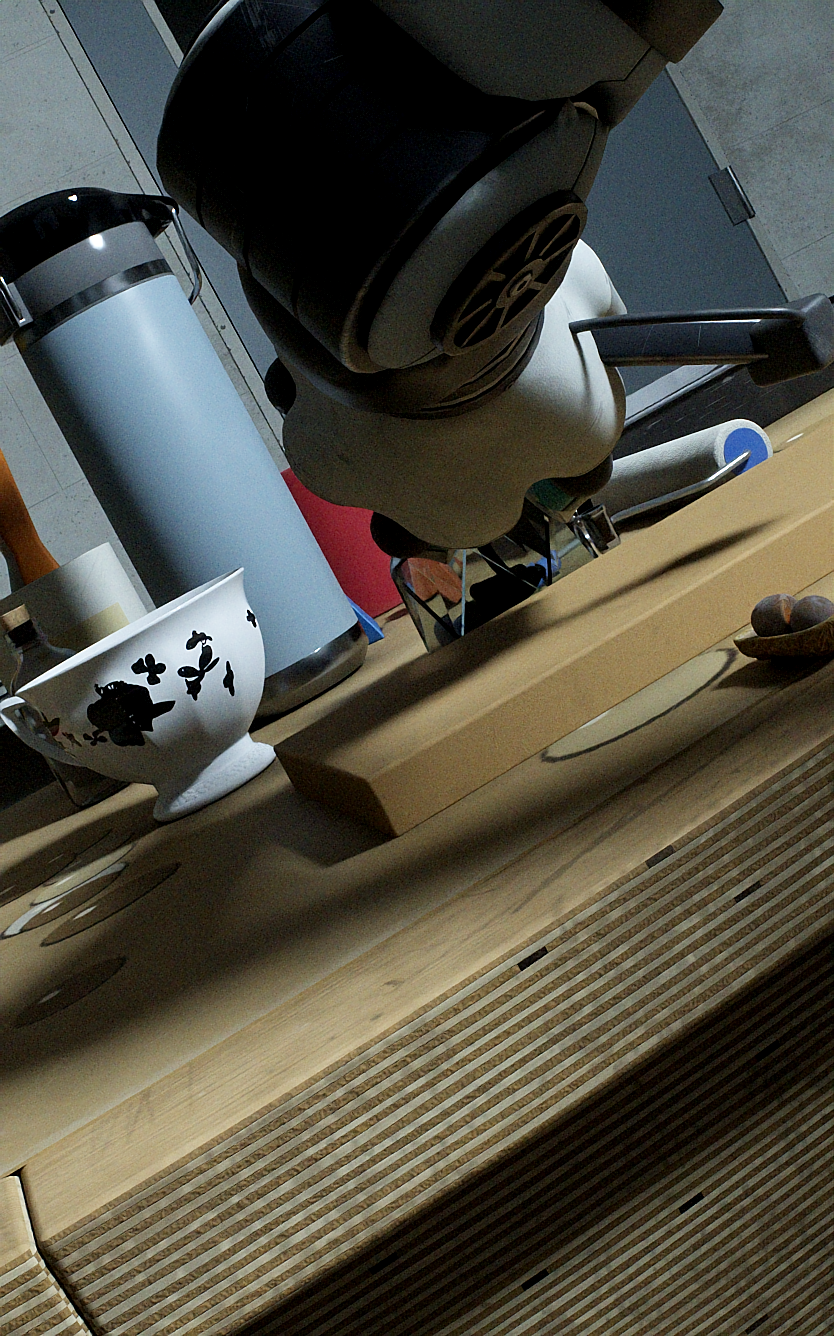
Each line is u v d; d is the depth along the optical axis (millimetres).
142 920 484
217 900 458
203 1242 284
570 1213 336
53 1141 323
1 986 496
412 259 297
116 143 2636
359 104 292
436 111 291
